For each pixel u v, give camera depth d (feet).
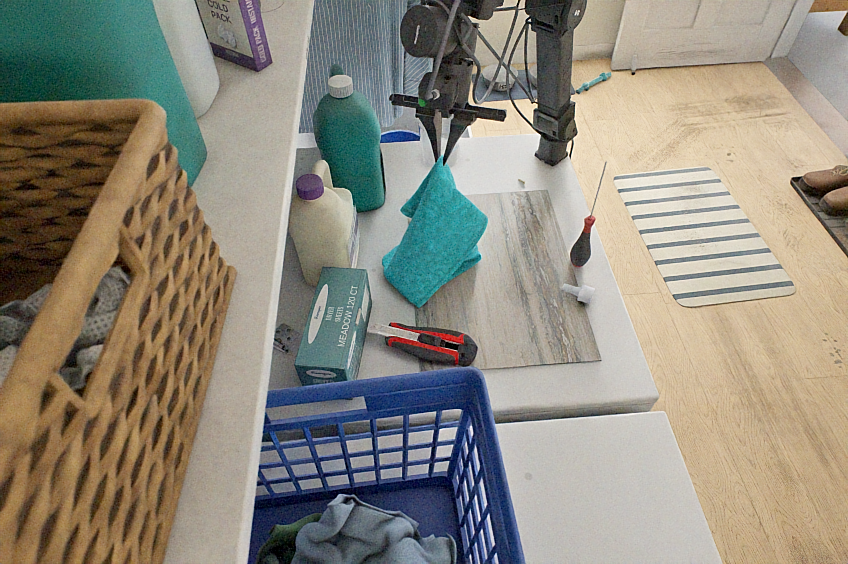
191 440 1.268
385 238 3.611
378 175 3.577
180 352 1.253
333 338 2.751
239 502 1.204
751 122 9.652
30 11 1.304
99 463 0.934
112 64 1.430
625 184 8.664
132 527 1.018
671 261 7.641
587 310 3.210
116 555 0.963
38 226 1.441
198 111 2.106
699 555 2.378
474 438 2.132
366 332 3.141
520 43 10.767
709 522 5.506
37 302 1.389
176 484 1.197
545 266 3.416
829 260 7.625
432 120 2.652
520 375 2.950
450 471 2.473
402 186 3.930
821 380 6.468
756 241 7.842
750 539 5.398
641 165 8.986
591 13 10.418
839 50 11.101
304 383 2.790
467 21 2.385
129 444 1.022
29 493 0.770
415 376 2.031
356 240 3.447
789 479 5.755
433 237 3.001
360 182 3.557
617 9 10.396
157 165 1.159
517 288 3.312
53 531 0.811
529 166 4.038
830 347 6.748
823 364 6.602
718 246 7.798
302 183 2.863
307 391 2.010
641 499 2.531
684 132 9.513
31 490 0.772
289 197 1.884
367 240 3.603
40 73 1.403
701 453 5.950
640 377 2.927
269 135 2.043
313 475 2.403
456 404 2.172
